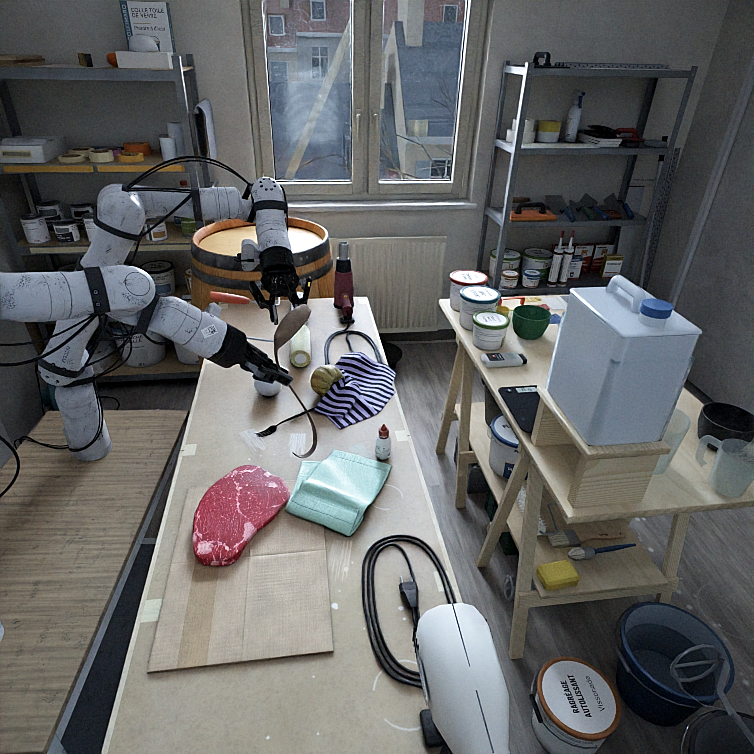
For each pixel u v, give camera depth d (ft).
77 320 3.948
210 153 7.895
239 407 4.834
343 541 3.559
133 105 8.465
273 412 4.780
